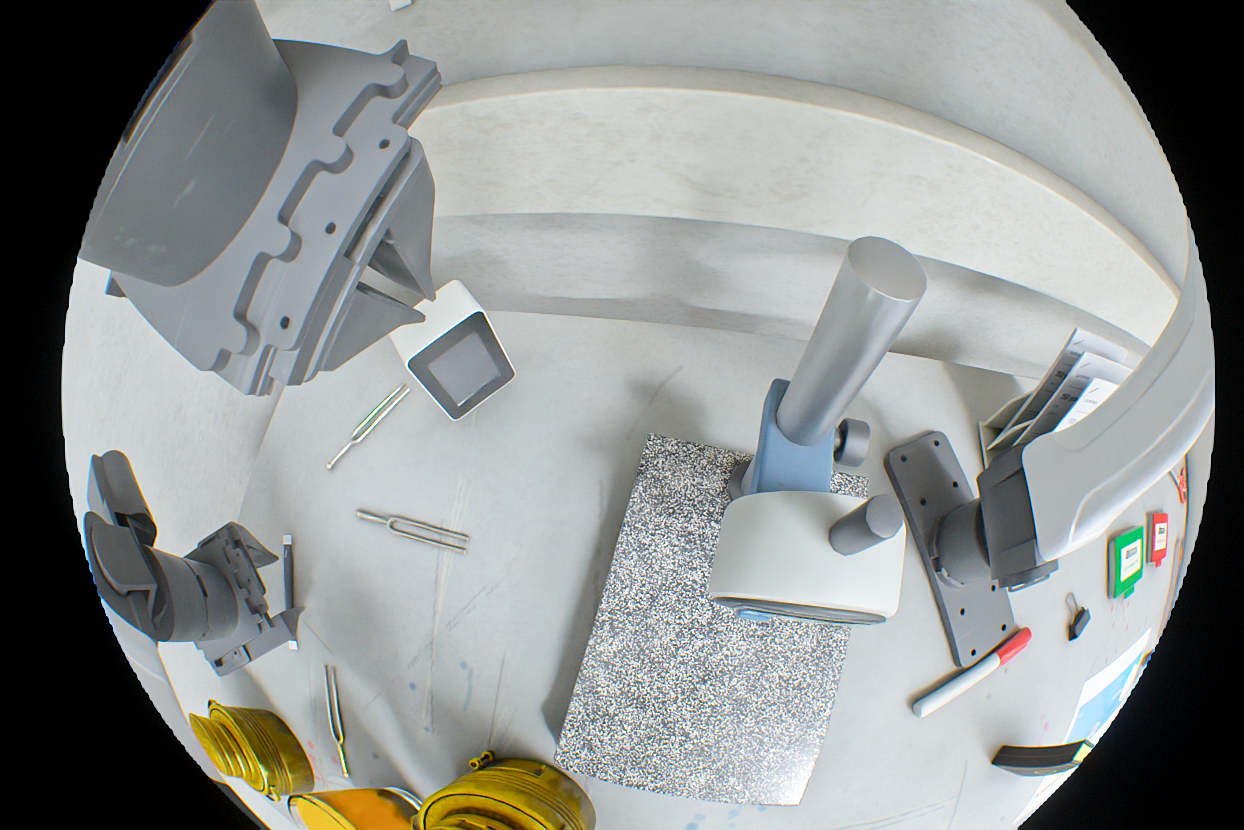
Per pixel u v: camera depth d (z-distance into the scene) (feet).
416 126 0.779
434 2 0.609
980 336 1.268
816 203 0.842
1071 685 0.551
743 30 0.655
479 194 0.958
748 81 0.699
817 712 0.655
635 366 1.236
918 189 0.732
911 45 0.560
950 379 1.159
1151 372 0.214
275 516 1.035
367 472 1.108
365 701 0.775
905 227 0.828
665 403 1.174
